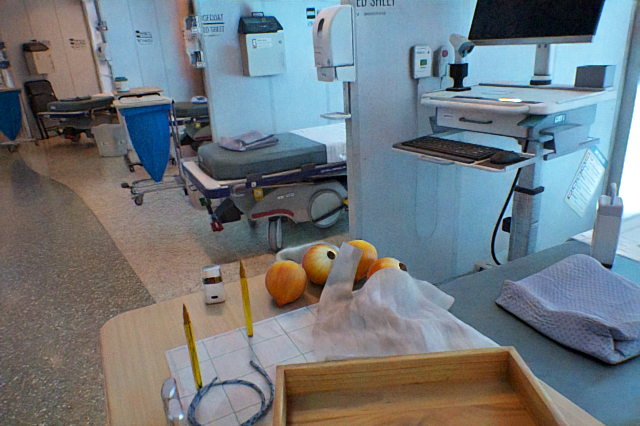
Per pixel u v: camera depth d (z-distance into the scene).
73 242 3.455
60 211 4.159
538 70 1.845
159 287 2.727
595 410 0.833
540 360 0.967
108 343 0.745
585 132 1.918
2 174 5.616
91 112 6.808
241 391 0.623
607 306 1.095
